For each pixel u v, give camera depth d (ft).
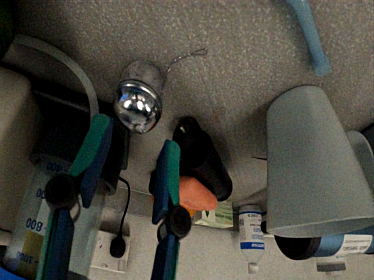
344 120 0.603
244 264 1.710
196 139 0.604
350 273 2.135
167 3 0.381
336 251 1.041
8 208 0.513
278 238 1.189
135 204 1.552
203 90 0.580
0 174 0.455
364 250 1.166
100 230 1.319
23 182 0.599
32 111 0.590
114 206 1.479
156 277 0.248
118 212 1.521
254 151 0.851
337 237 1.006
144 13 0.402
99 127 0.308
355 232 1.079
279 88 0.535
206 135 0.725
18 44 0.472
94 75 0.568
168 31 0.434
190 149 0.612
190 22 0.411
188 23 0.414
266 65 0.478
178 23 0.416
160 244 0.293
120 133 0.706
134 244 1.455
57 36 0.455
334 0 0.319
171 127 0.764
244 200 1.517
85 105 0.611
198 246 1.639
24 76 0.533
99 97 0.654
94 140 0.290
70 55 0.508
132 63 0.485
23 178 0.596
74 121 0.604
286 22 0.379
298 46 0.419
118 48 0.483
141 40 0.459
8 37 0.358
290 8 0.354
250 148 0.833
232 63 0.488
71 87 0.621
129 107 0.426
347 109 0.557
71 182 0.233
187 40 0.449
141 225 1.545
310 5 0.340
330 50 0.409
